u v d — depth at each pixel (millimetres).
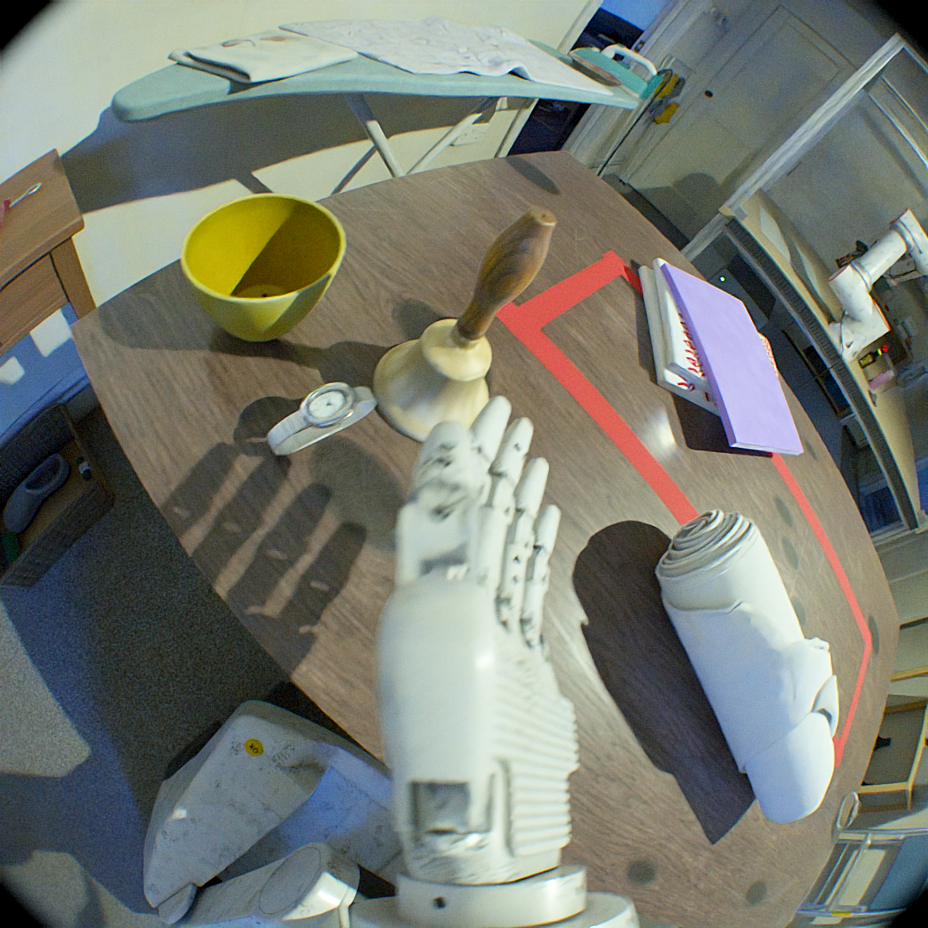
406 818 59
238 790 466
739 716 241
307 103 689
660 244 538
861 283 882
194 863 372
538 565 190
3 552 628
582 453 333
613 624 290
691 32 1141
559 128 2551
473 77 451
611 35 3115
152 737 688
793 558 407
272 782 492
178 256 801
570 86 589
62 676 633
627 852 224
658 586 317
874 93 782
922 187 947
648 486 348
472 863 74
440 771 59
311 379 274
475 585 74
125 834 528
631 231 516
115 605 767
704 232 1163
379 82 376
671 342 396
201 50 293
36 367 620
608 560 308
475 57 473
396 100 861
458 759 59
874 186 1238
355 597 237
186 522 215
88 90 270
